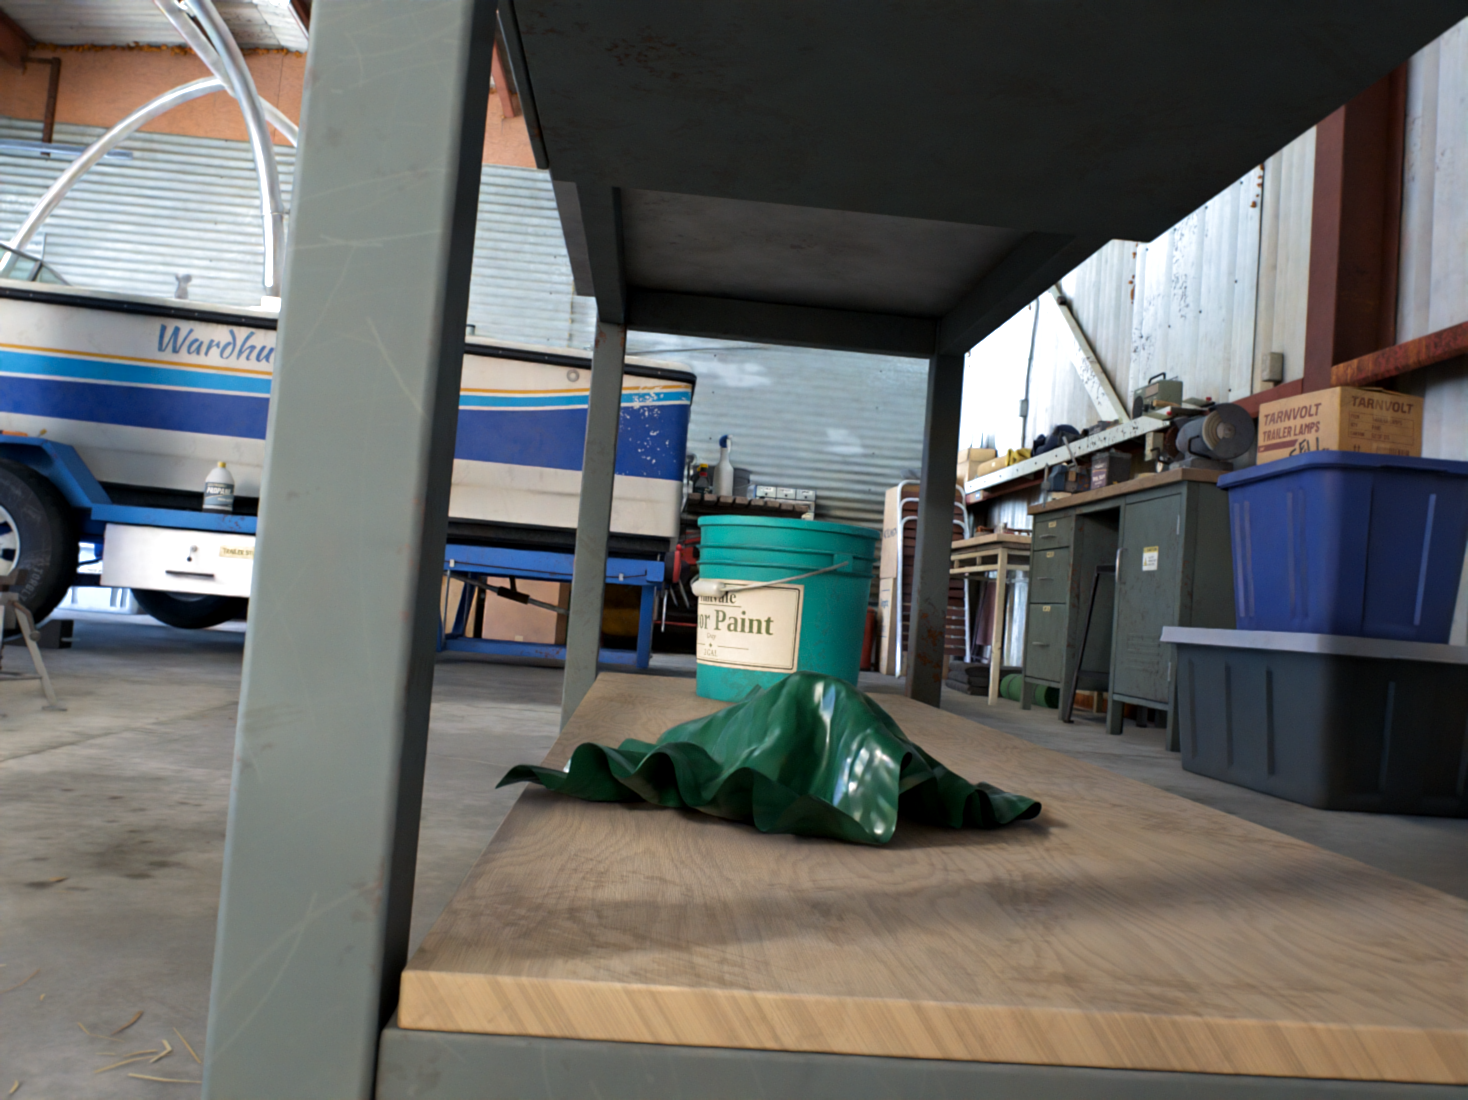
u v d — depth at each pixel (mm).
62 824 1520
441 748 2537
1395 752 2690
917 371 9153
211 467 4554
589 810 676
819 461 9065
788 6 739
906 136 923
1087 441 5329
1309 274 3828
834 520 9055
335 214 374
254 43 8875
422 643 389
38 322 4454
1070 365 6664
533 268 8975
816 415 9081
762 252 1710
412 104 378
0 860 1317
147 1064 815
